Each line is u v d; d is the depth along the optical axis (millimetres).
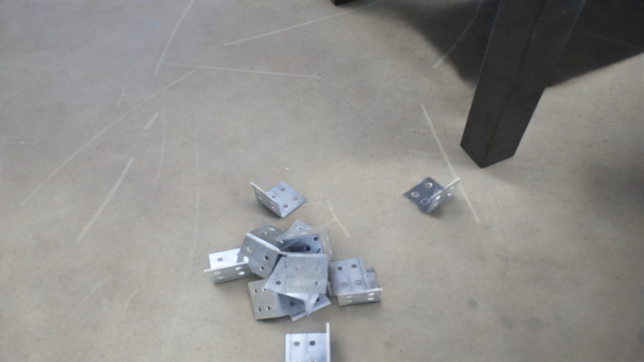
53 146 674
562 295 535
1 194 634
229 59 755
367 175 629
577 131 655
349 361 506
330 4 817
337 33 778
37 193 633
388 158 642
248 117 690
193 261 573
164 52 768
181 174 641
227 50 766
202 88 723
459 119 674
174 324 534
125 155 661
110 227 602
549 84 702
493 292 540
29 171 653
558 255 560
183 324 533
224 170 642
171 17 813
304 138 666
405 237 580
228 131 677
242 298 546
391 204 605
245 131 676
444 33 768
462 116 676
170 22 807
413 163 637
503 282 545
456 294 540
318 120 682
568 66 720
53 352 523
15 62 768
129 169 648
